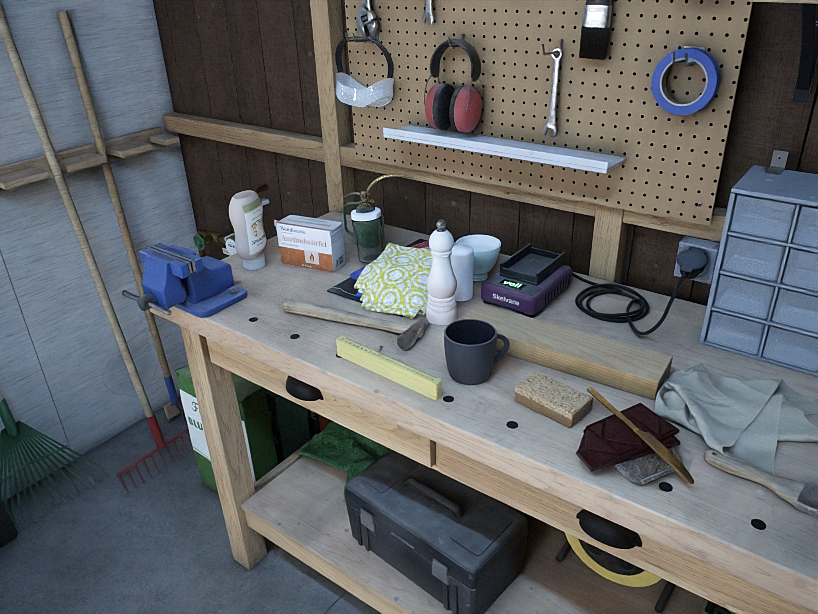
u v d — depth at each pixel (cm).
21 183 181.7
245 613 174.7
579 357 112.6
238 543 183.8
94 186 210.3
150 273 133.6
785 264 109.2
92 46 197.9
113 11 200.1
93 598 179.8
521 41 134.0
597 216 142.3
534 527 166.6
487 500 150.9
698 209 126.4
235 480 172.2
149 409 218.2
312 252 153.3
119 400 239.3
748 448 96.5
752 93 119.7
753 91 119.4
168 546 195.4
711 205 124.7
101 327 225.7
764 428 99.8
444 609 146.5
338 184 185.4
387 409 111.5
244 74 197.9
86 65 198.0
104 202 214.5
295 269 155.8
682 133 122.5
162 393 254.3
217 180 227.2
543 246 159.7
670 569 95.9
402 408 109.0
